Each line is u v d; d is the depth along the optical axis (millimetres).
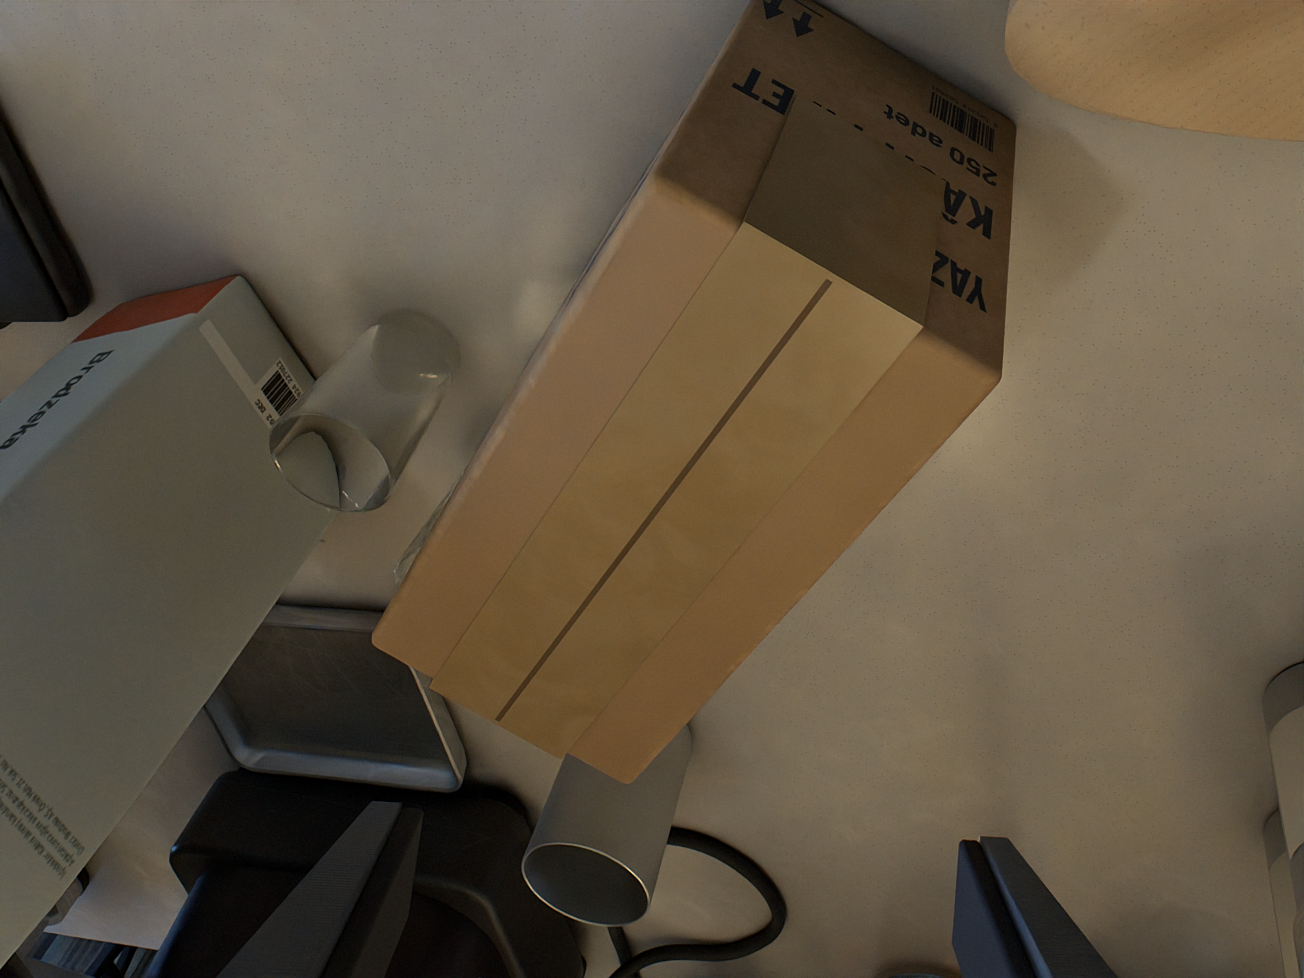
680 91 388
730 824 562
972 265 290
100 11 423
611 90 394
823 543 294
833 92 321
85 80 439
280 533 443
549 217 423
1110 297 390
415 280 449
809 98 312
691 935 612
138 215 464
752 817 556
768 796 546
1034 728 489
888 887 558
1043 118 366
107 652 372
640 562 310
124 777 367
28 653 351
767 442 282
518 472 305
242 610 419
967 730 498
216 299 447
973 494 440
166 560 398
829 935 586
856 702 505
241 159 440
